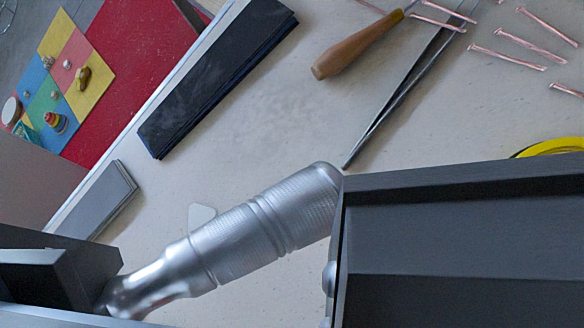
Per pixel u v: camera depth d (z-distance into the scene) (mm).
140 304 142
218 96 403
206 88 406
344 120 313
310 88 337
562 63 225
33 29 2340
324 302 308
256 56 374
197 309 398
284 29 356
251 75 382
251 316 353
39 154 1326
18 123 2070
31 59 2293
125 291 143
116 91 1657
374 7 303
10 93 2485
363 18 311
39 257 50
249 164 372
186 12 1145
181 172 435
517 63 241
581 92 218
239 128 385
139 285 141
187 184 427
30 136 2011
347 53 300
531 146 224
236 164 383
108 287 148
